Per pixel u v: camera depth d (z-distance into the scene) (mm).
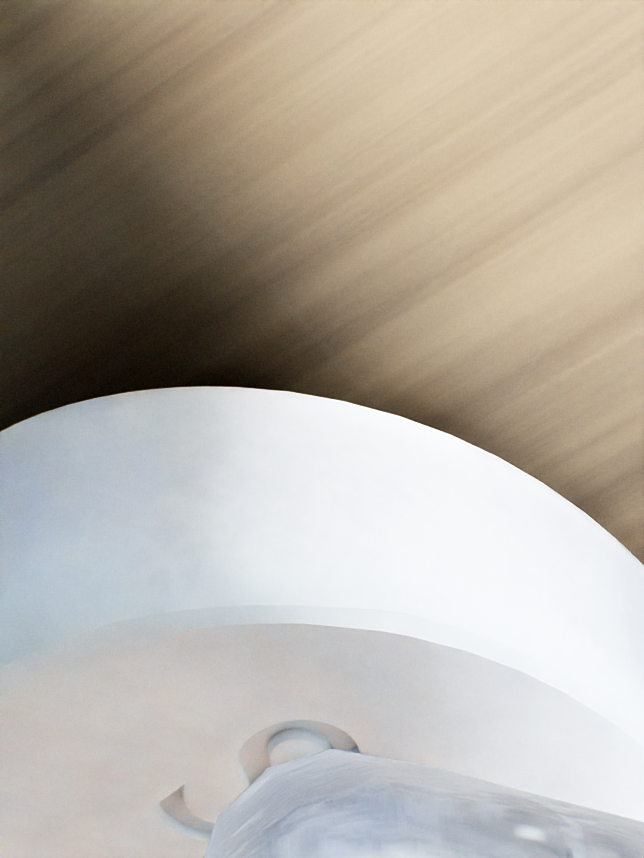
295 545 135
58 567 130
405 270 152
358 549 137
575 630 147
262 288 153
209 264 151
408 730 146
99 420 141
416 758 148
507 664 142
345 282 153
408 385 159
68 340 154
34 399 158
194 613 131
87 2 137
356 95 143
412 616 138
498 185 148
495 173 147
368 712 143
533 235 151
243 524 135
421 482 147
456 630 140
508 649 142
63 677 131
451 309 155
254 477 139
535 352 158
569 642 146
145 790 145
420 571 139
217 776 146
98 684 133
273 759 145
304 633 135
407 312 155
